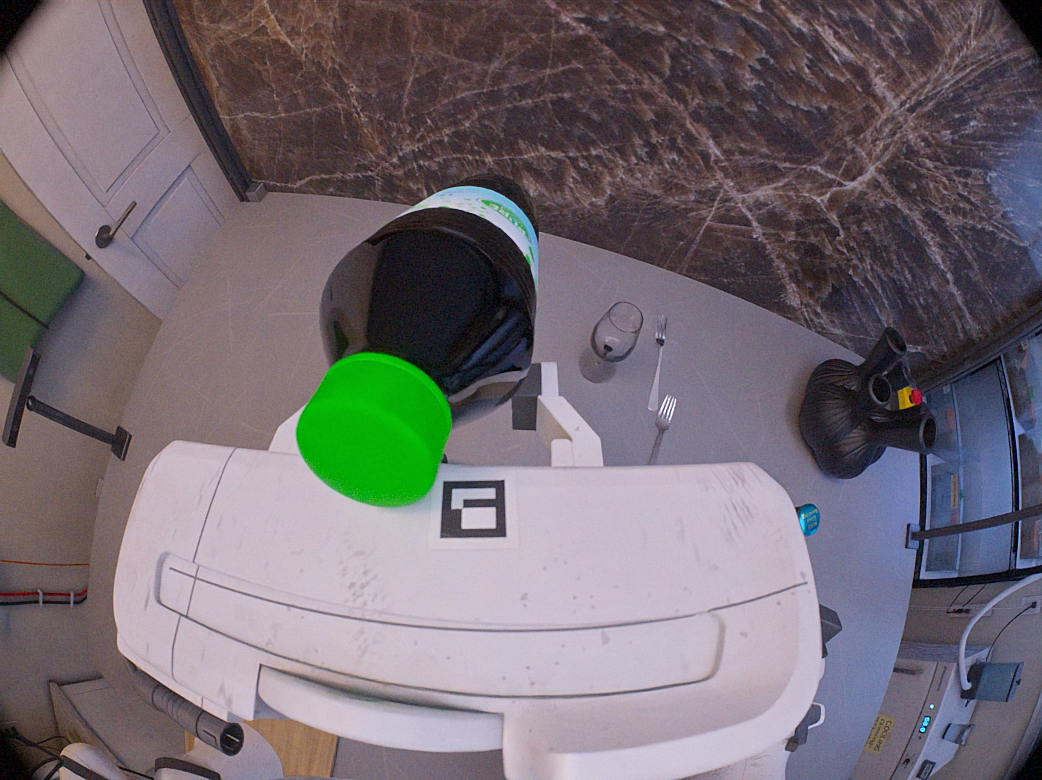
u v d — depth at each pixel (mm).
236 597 67
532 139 516
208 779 192
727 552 75
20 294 281
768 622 61
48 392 477
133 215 582
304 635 64
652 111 413
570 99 433
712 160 452
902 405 613
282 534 77
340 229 692
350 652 63
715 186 493
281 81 431
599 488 88
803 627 56
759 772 144
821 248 503
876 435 449
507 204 142
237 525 77
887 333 420
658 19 282
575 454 103
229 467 88
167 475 84
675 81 358
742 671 56
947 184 250
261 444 540
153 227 675
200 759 218
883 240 415
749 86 320
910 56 142
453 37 363
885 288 495
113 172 448
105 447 744
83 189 374
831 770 351
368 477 70
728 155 433
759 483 86
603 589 72
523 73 407
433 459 68
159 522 74
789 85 290
